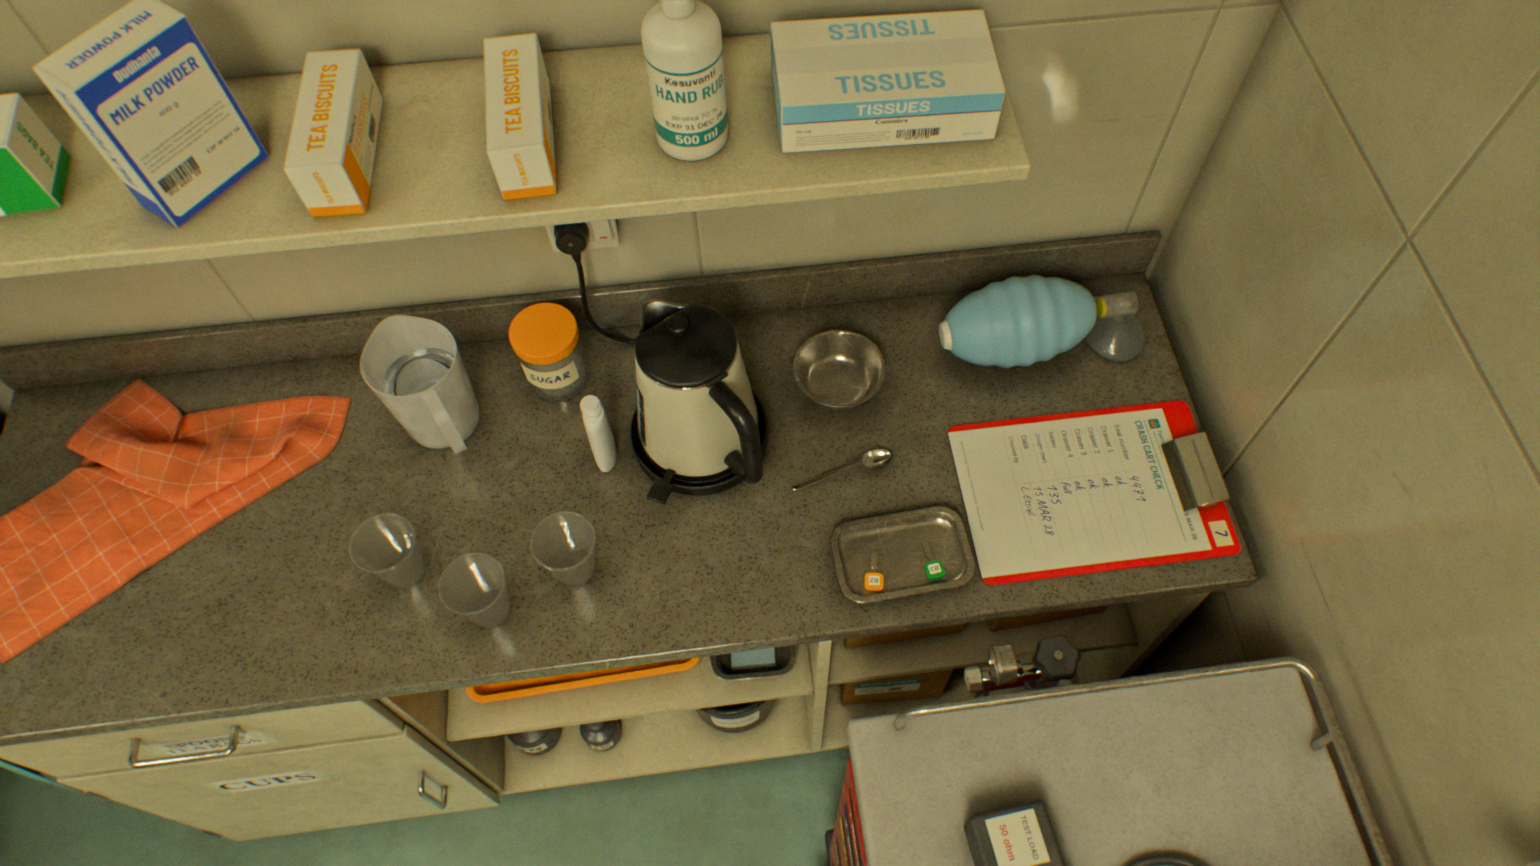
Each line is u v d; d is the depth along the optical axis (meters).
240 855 1.915
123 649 1.234
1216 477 1.335
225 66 1.035
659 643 1.245
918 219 1.381
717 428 1.249
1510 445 0.883
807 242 1.391
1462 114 0.895
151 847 1.920
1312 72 1.102
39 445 1.369
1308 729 1.125
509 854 1.922
